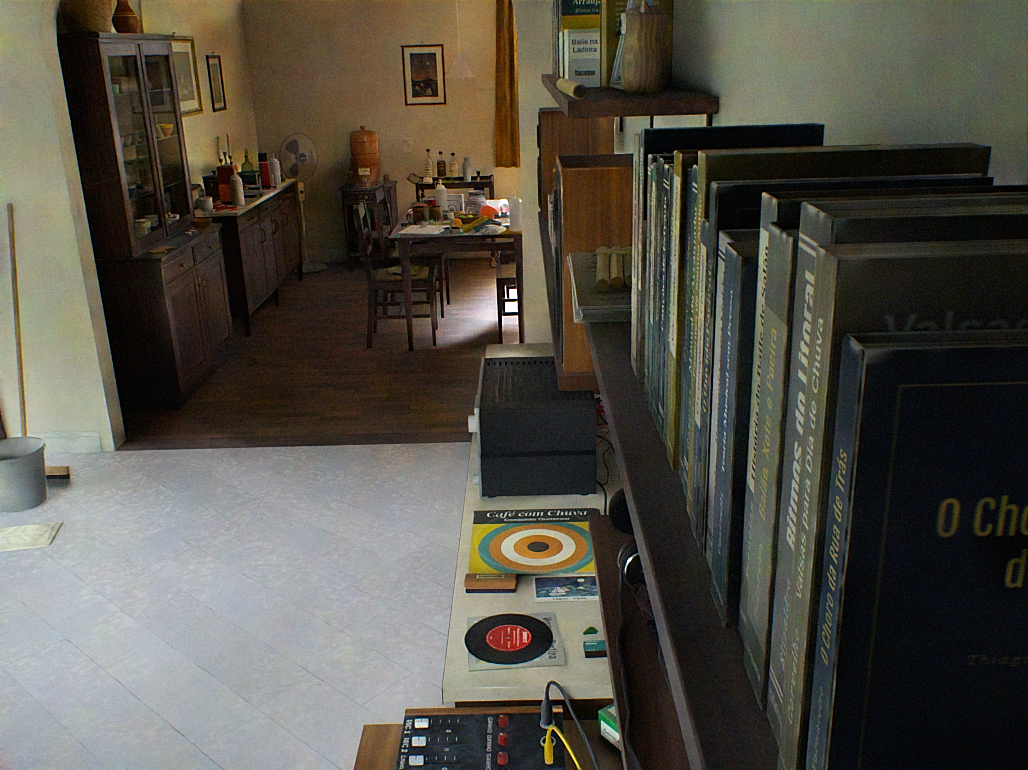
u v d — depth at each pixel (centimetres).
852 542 32.1
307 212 897.8
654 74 151.3
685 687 46.7
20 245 450.0
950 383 30.2
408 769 152.2
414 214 658.7
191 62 702.1
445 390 555.7
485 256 908.8
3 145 435.0
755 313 45.4
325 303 760.2
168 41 568.8
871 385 30.3
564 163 154.8
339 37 847.0
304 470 454.3
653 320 78.5
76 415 477.9
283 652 315.7
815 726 36.0
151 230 555.6
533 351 465.3
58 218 445.7
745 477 48.5
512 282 625.1
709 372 54.8
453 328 680.0
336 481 441.4
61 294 457.6
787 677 38.7
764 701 44.7
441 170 866.4
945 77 70.5
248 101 851.9
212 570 367.9
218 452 478.3
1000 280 31.3
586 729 167.3
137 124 587.8
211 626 331.5
